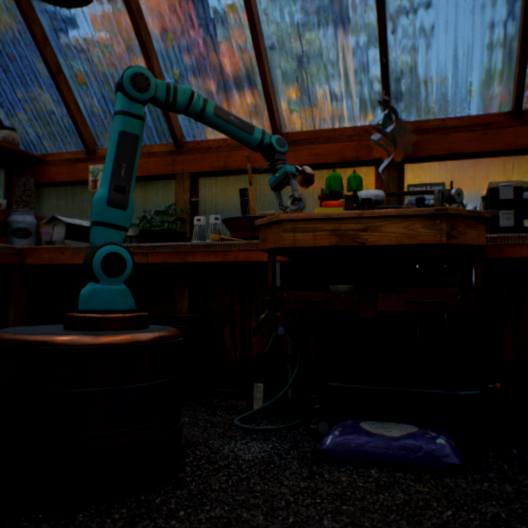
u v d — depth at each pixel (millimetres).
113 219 1711
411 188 2860
